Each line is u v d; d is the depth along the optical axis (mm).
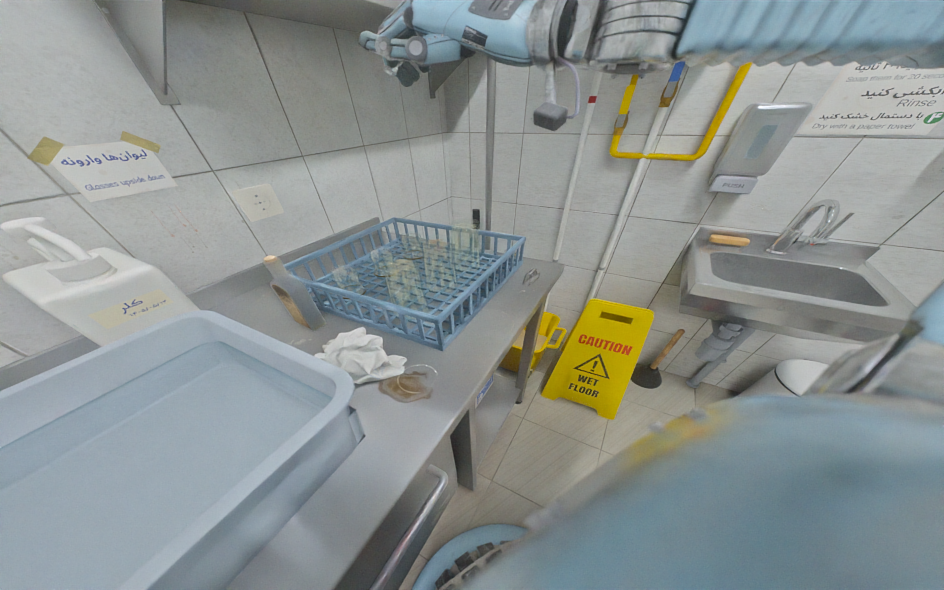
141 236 529
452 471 755
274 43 592
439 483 535
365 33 300
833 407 71
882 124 674
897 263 819
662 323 1281
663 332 1310
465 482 972
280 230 736
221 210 617
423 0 272
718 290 753
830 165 754
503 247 1395
